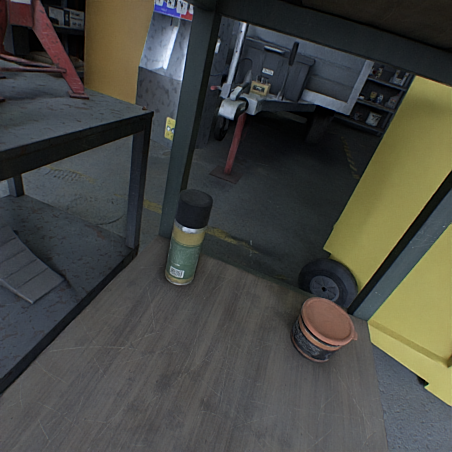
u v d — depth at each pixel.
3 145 0.328
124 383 0.406
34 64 0.518
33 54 2.253
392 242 0.780
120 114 0.536
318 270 0.914
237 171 1.842
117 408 0.378
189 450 0.360
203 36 0.467
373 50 0.408
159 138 1.884
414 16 0.285
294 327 0.543
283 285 0.703
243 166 1.947
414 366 0.809
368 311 0.633
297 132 3.388
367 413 0.462
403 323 0.826
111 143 1.699
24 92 0.505
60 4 2.484
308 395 0.463
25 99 0.476
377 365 0.845
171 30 1.827
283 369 0.492
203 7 0.424
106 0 1.840
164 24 1.760
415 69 0.404
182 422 0.385
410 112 0.664
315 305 0.533
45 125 0.406
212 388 0.434
